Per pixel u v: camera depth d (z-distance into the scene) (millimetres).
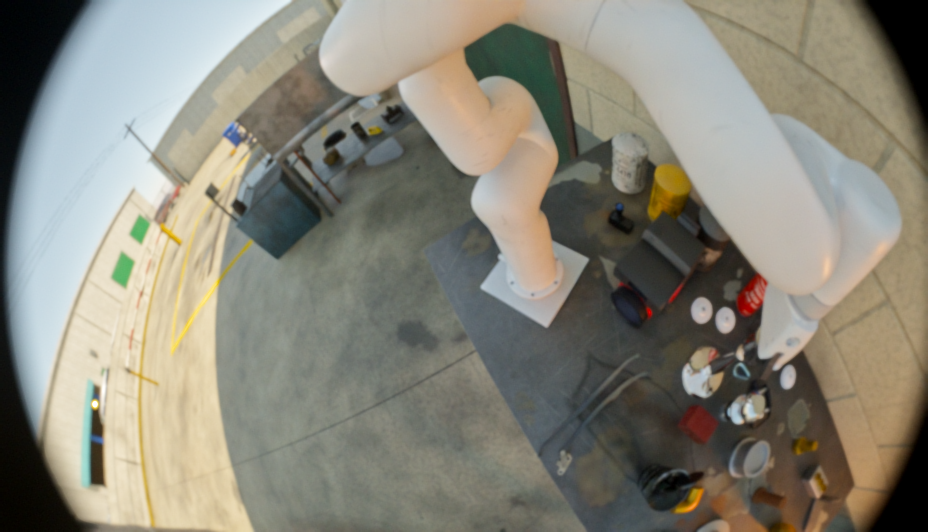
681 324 523
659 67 101
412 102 298
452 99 293
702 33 70
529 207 421
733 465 301
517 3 116
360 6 106
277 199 2110
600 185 744
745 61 225
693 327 509
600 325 589
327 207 2436
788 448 245
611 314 591
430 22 105
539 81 1001
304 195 2386
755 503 219
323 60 178
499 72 1237
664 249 479
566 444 482
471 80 297
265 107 1455
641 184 673
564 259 673
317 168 2443
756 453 266
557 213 744
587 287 635
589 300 621
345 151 2388
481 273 732
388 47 133
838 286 77
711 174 105
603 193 730
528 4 117
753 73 226
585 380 547
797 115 182
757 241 100
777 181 69
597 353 565
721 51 67
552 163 451
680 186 510
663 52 93
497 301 686
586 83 764
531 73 1005
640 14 87
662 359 508
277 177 2052
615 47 114
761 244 98
